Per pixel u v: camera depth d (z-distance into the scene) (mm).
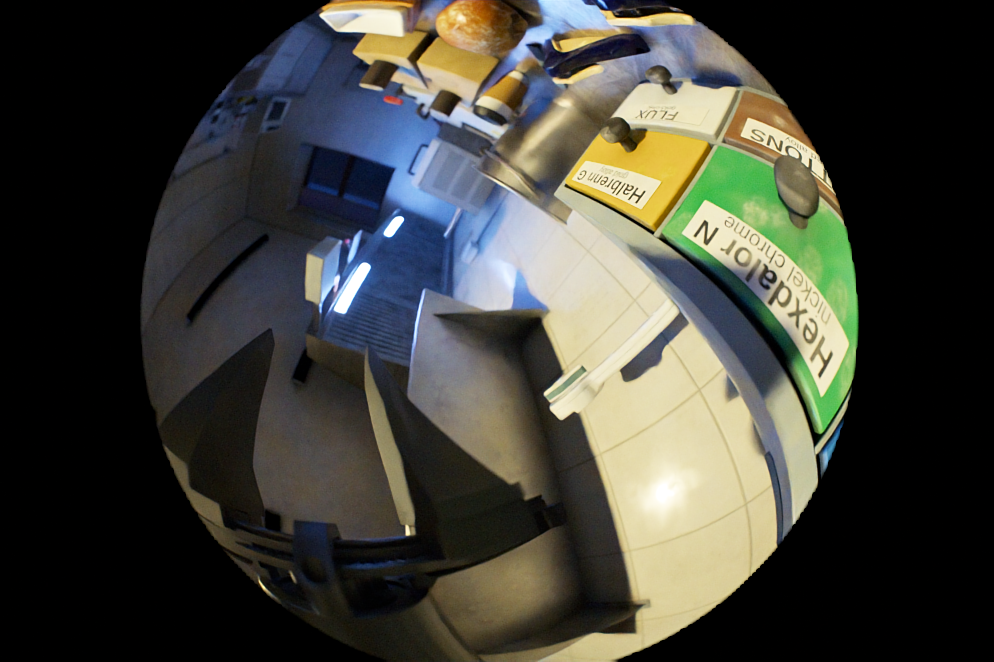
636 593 98
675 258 76
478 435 373
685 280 70
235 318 953
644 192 93
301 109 961
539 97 276
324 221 2145
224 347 765
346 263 2246
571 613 118
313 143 1362
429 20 78
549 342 543
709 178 56
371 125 1486
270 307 1285
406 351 1061
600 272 459
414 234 2012
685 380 243
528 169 313
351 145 1569
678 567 88
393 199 2138
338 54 604
